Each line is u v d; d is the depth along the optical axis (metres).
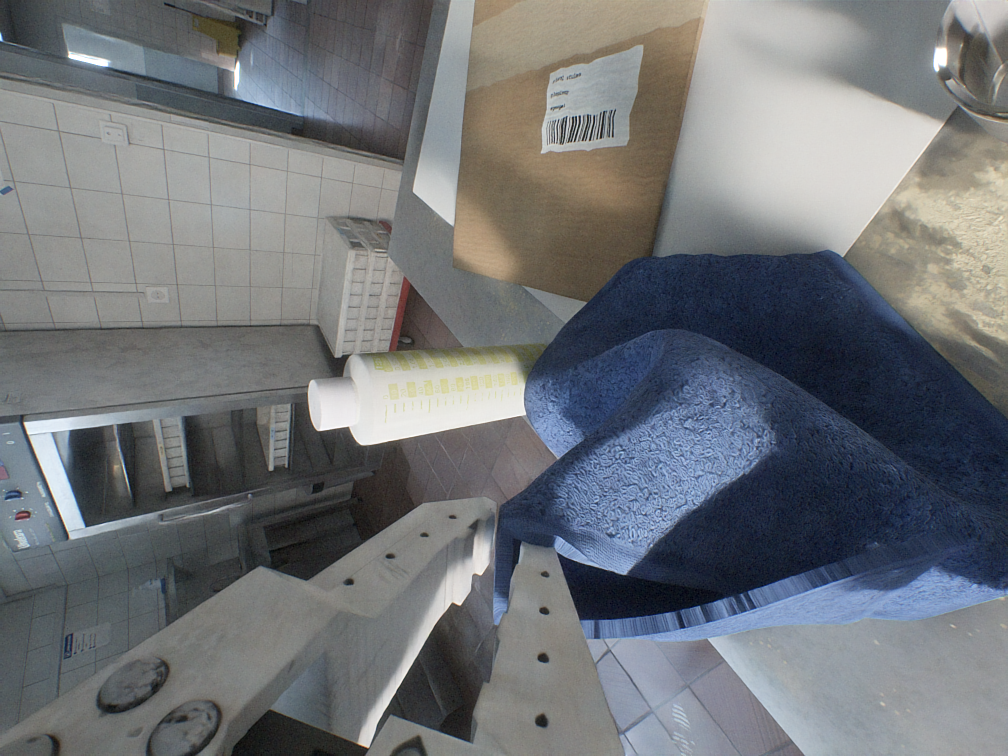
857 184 0.165
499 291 0.359
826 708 0.192
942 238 0.149
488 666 2.112
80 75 2.938
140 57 7.214
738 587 0.131
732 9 0.194
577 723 0.056
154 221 1.792
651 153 0.229
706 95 0.208
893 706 0.172
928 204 0.151
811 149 0.176
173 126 1.640
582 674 0.064
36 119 1.432
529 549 0.093
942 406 0.151
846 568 0.096
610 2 0.240
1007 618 0.144
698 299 0.211
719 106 0.203
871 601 0.124
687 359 0.133
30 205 1.553
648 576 0.108
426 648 2.519
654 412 0.118
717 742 1.159
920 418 0.156
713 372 0.129
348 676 0.063
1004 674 0.146
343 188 2.126
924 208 0.152
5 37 4.986
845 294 0.167
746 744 1.094
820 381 0.180
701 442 0.117
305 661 0.053
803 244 0.182
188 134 1.679
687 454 0.115
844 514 0.126
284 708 0.066
